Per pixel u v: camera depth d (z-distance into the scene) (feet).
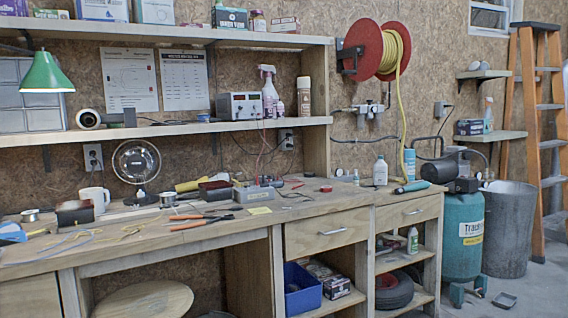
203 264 5.987
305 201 4.676
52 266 3.152
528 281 8.097
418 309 7.198
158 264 5.626
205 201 4.628
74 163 4.902
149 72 5.203
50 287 3.201
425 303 6.994
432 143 8.329
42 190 4.760
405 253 6.682
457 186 6.663
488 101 8.718
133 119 4.424
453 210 6.981
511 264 8.153
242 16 5.059
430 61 7.967
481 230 7.123
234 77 5.845
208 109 5.704
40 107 4.200
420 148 8.155
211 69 5.619
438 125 8.353
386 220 5.794
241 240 4.195
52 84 3.396
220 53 5.685
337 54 6.699
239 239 4.181
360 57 6.230
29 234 3.616
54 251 3.290
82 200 4.305
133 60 5.082
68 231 3.826
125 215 4.137
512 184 8.974
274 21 5.483
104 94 4.974
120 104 5.072
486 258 8.386
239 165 6.078
